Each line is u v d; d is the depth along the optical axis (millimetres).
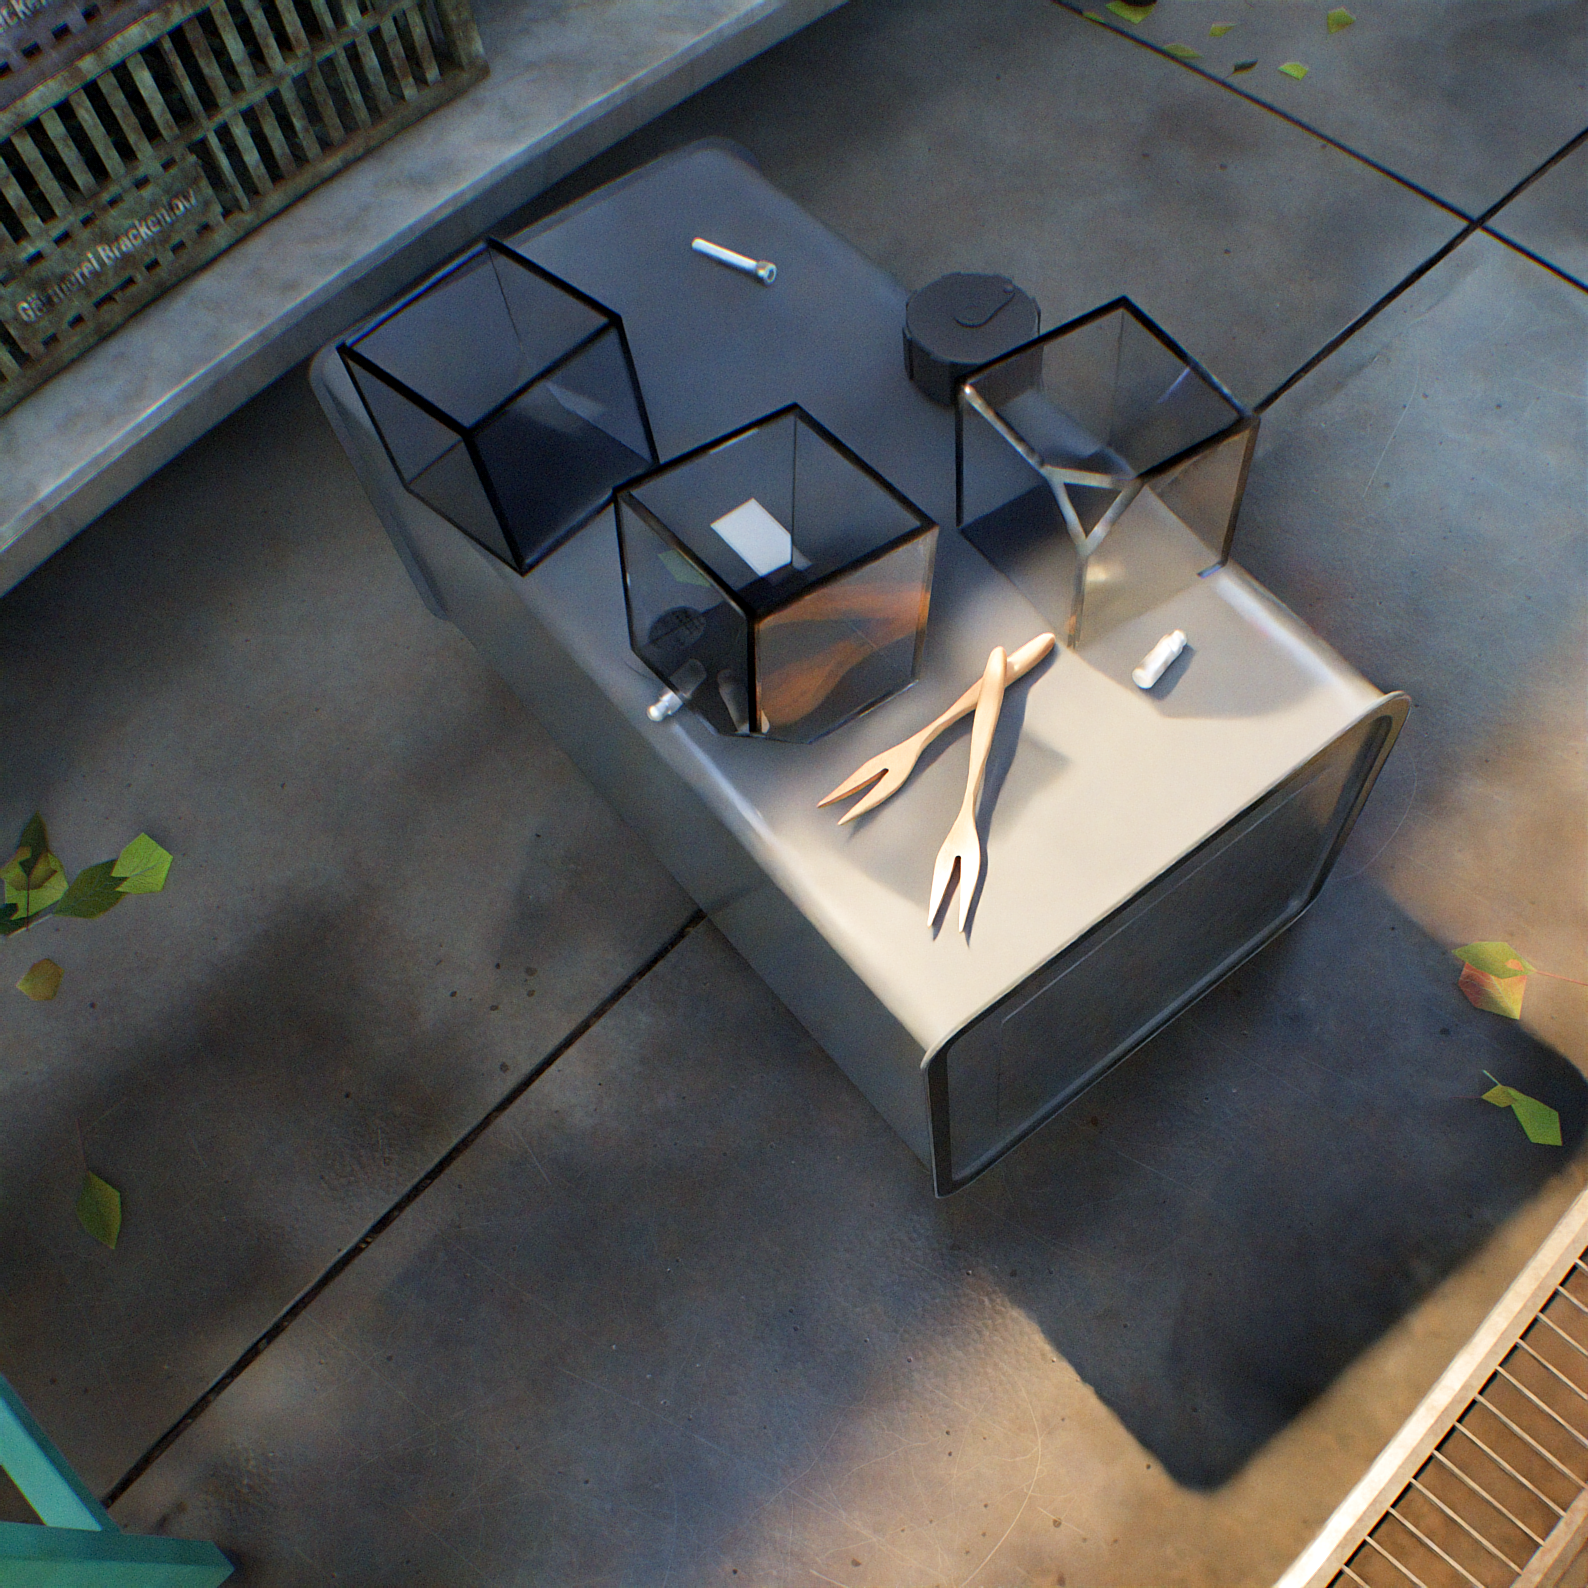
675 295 760
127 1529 793
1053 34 1217
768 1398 821
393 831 940
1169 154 1158
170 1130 873
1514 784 951
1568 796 948
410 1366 826
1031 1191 860
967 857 637
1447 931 915
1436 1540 793
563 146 894
